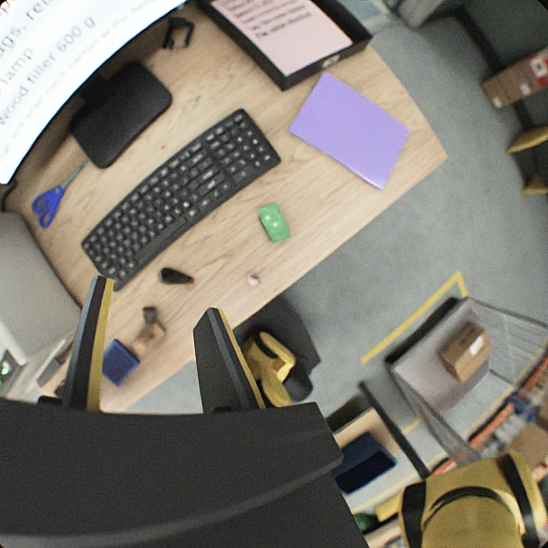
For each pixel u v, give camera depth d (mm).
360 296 1266
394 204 1188
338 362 1331
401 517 139
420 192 1187
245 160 397
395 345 1349
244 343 974
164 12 236
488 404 1616
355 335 1308
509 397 1658
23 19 101
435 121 1112
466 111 1108
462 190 1205
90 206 402
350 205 447
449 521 85
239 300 464
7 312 257
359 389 1386
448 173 1178
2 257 290
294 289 1227
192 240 435
